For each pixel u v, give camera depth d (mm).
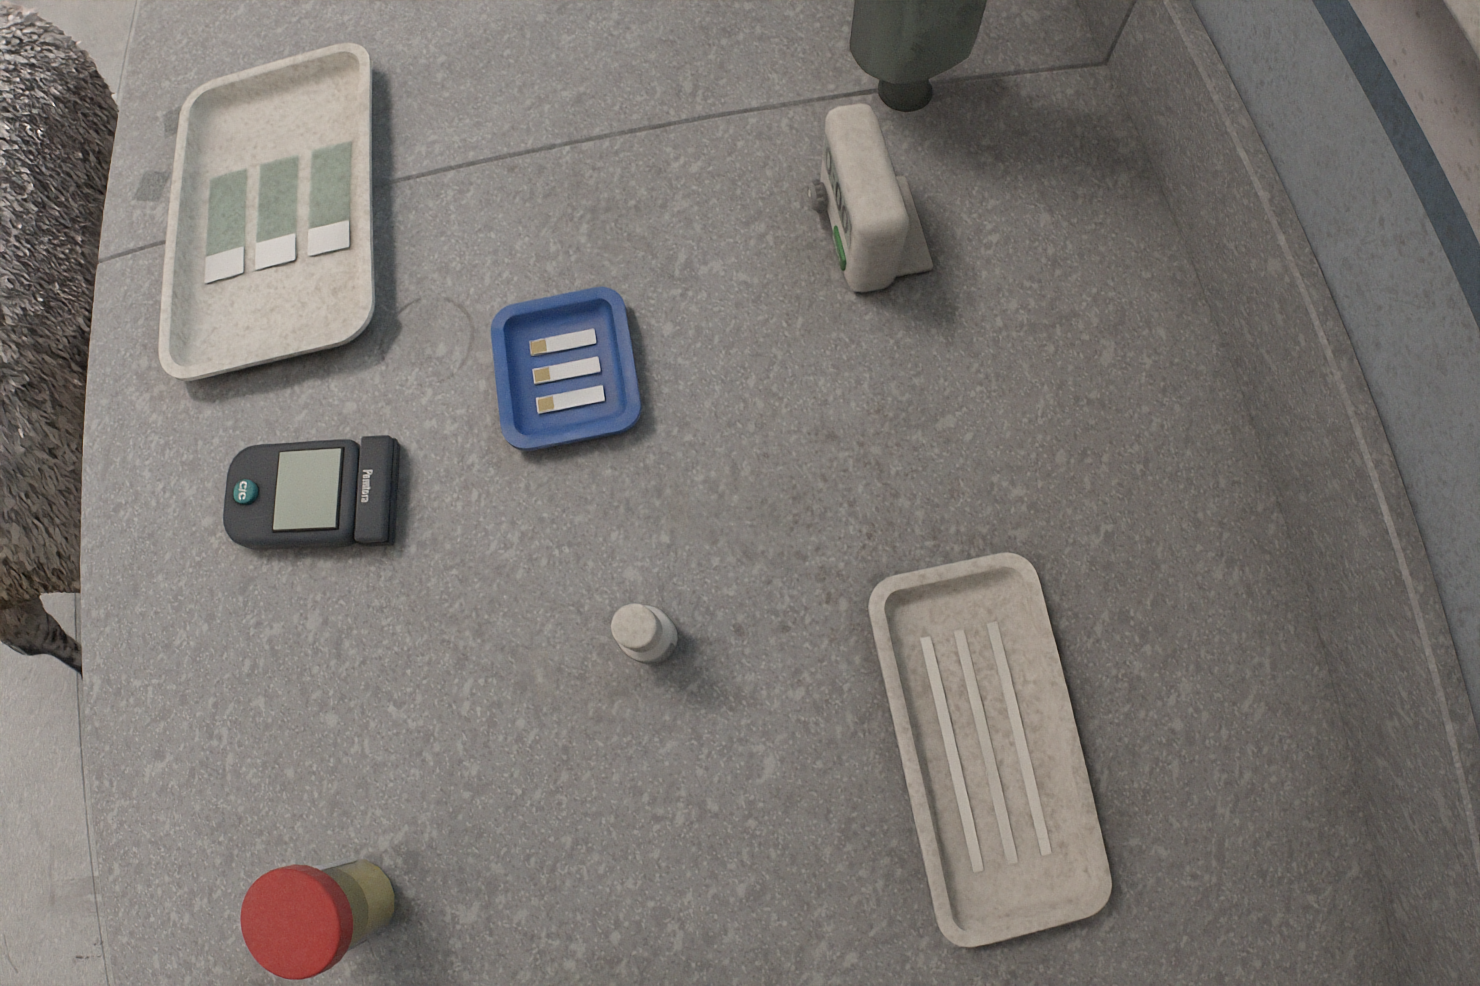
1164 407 445
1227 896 375
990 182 485
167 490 441
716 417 447
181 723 405
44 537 845
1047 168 488
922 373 453
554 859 387
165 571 428
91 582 426
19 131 881
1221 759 394
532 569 427
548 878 385
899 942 374
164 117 515
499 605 422
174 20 542
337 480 422
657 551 428
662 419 448
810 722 404
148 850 386
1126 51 481
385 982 370
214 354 460
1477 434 305
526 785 397
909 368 453
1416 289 325
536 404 448
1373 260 347
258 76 499
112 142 1070
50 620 1091
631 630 363
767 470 439
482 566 427
